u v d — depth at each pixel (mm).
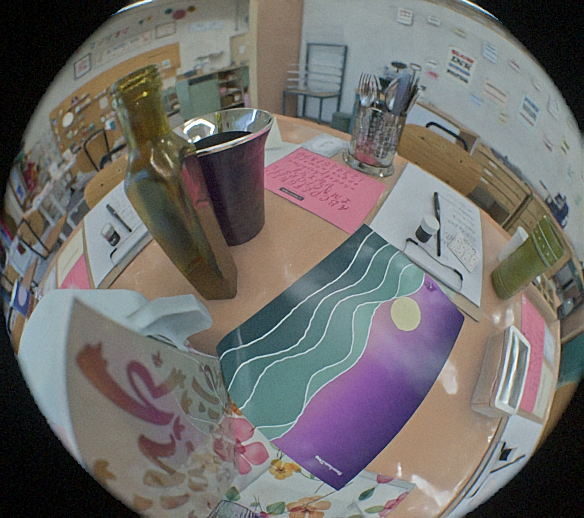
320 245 268
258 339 195
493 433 91
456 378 164
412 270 247
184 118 2581
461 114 1126
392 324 208
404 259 254
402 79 211
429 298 225
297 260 253
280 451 126
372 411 153
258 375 173
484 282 241
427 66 976
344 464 116
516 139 791
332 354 190
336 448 129
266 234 274
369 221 294
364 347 194
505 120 770
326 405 158
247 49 3092
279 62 1509
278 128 496
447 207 337
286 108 2150
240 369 171
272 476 105
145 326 97
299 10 958
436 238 283
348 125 1775
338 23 1019
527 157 786
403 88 222
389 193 341
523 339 134
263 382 170
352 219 297
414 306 221
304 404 158
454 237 289
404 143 652
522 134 691
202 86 2113
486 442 86
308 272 243
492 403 101
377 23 832
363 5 675
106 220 275
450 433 119
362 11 759
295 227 283
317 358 187
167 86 2797
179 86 1994
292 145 421
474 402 132
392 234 280
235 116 200
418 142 615
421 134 585
